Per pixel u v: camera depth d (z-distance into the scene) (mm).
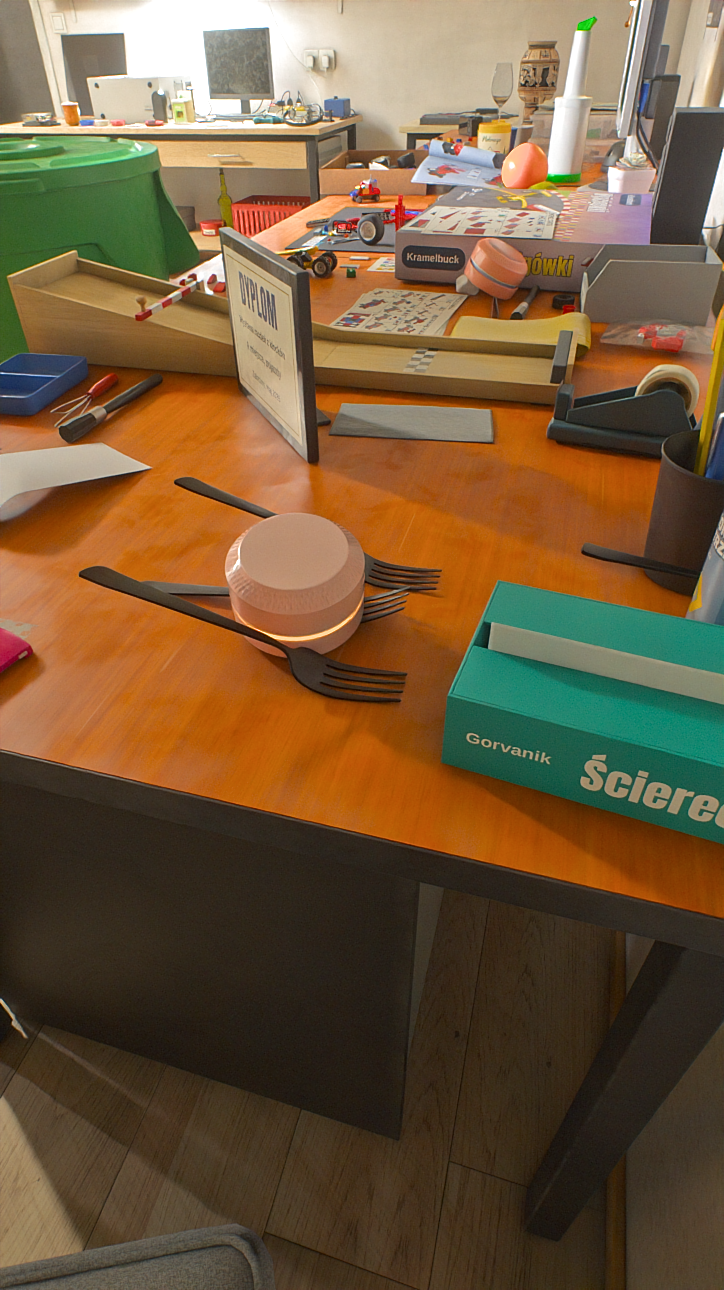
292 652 426
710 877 328
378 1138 883
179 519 586
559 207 1244
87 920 714
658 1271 655
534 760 355
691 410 630
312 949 614
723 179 1315
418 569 520
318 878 536
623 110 1487
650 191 1660
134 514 593
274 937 620
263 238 1430
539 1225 775
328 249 1327
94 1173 861
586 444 671
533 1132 885
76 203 1487
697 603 420
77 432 701
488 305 1040
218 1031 812
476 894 352
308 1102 883
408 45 3595
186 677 439
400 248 1112
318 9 3605
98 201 1517
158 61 3939
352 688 427
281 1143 881
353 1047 729
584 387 789
